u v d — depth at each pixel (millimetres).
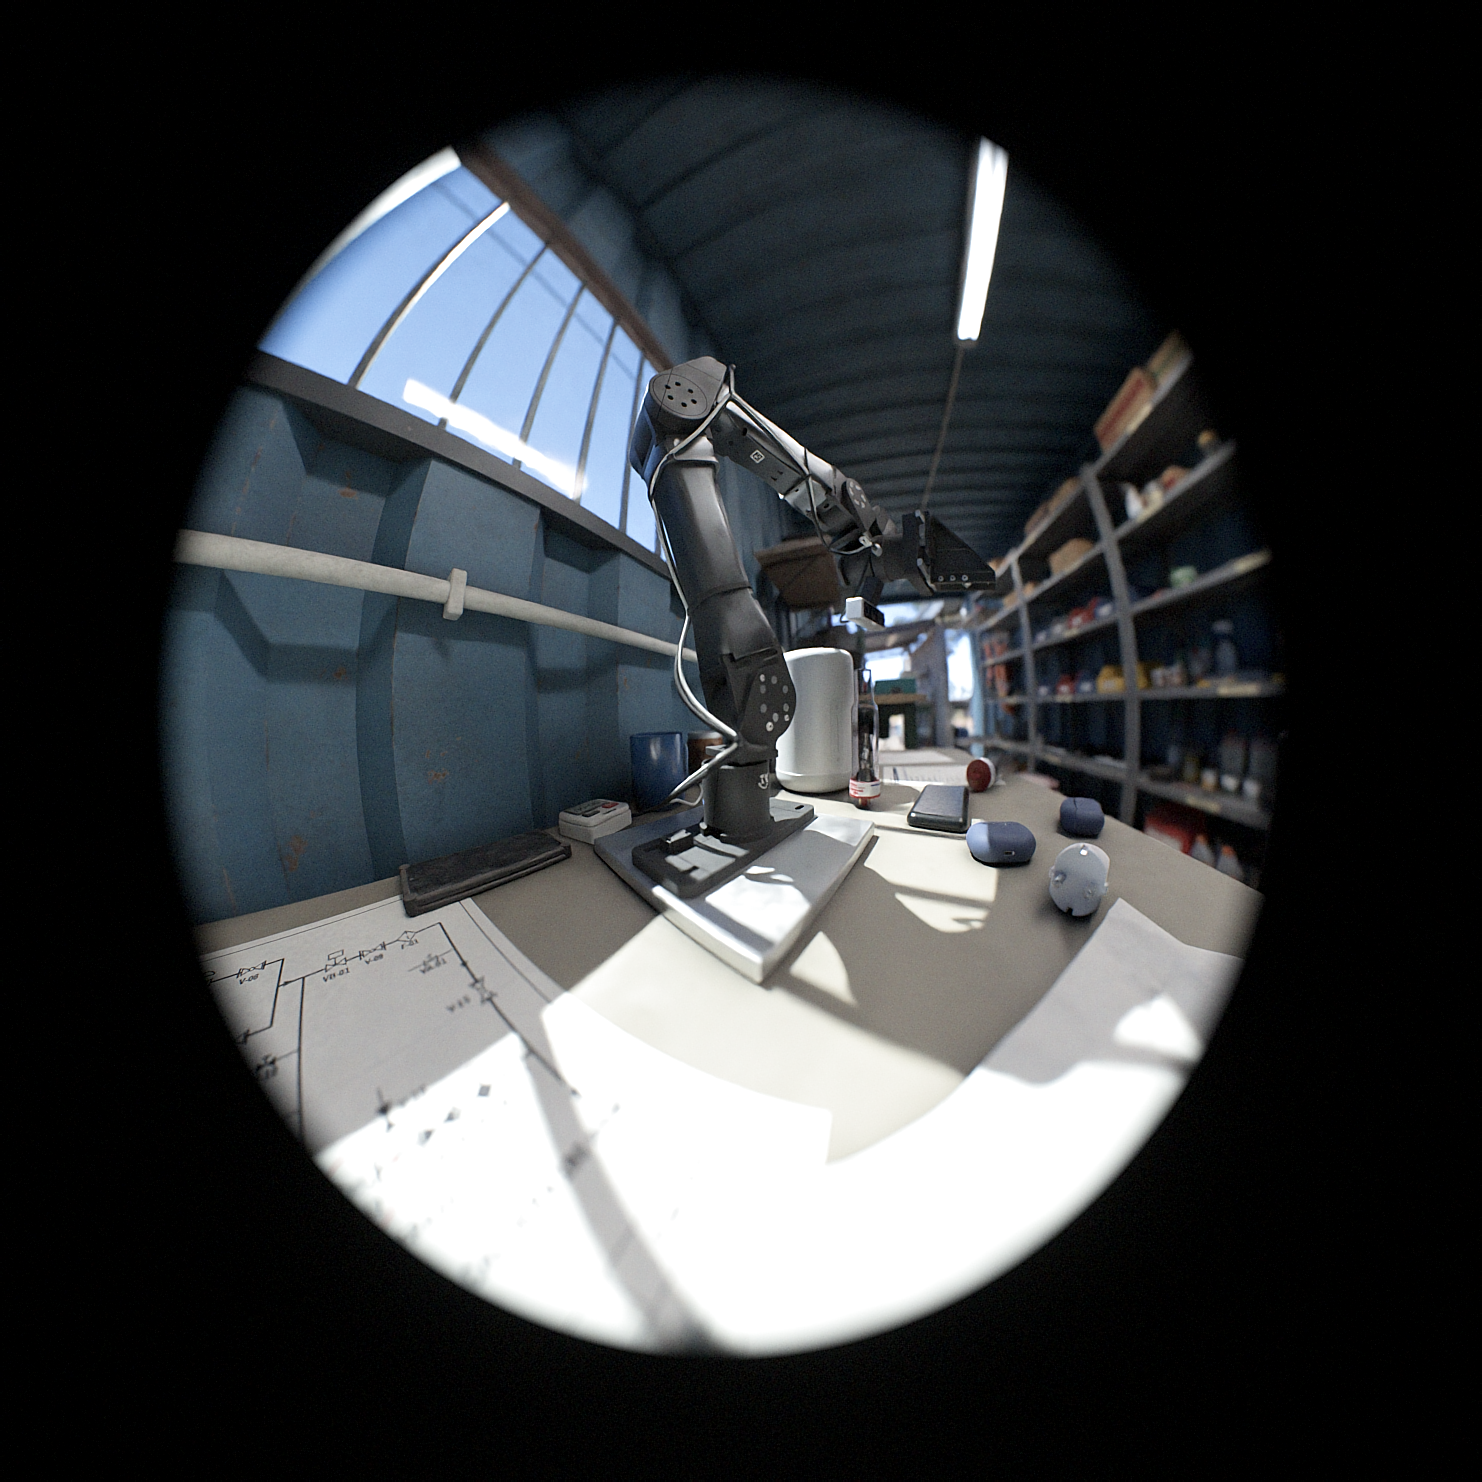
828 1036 76
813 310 651
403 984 63
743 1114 51
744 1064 69
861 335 724
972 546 2230
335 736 119
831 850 209
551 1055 63
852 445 1384
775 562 1103
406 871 132
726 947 121
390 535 145
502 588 252
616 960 121
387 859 143
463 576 192
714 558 215
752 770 222
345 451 88
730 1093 58
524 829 270
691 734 513
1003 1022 53
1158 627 488
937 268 344
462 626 214
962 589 267
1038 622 1681
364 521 125
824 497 298
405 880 122
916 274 398
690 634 680
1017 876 130
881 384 935
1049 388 536
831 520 331
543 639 338
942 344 626
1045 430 756
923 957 101
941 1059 52
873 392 993
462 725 216
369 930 78
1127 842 93
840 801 368
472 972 88
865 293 536
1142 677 542
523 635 281
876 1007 83
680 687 231
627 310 364
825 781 396
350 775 129
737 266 507
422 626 177
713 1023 88
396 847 149
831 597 1465
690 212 309
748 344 832
